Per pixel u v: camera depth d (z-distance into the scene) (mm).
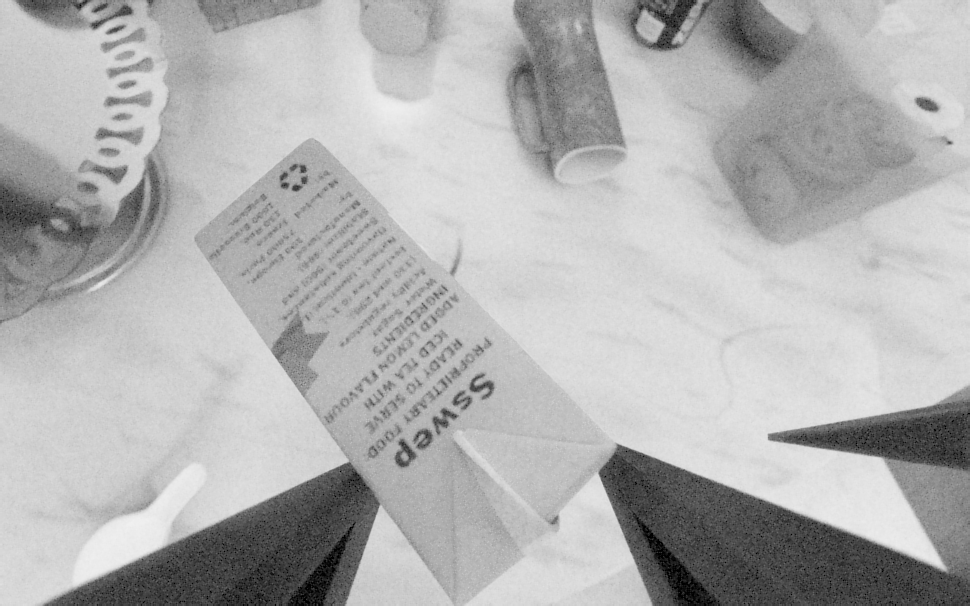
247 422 290
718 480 303
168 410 288
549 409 78
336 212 97
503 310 326
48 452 274
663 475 74
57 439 277
